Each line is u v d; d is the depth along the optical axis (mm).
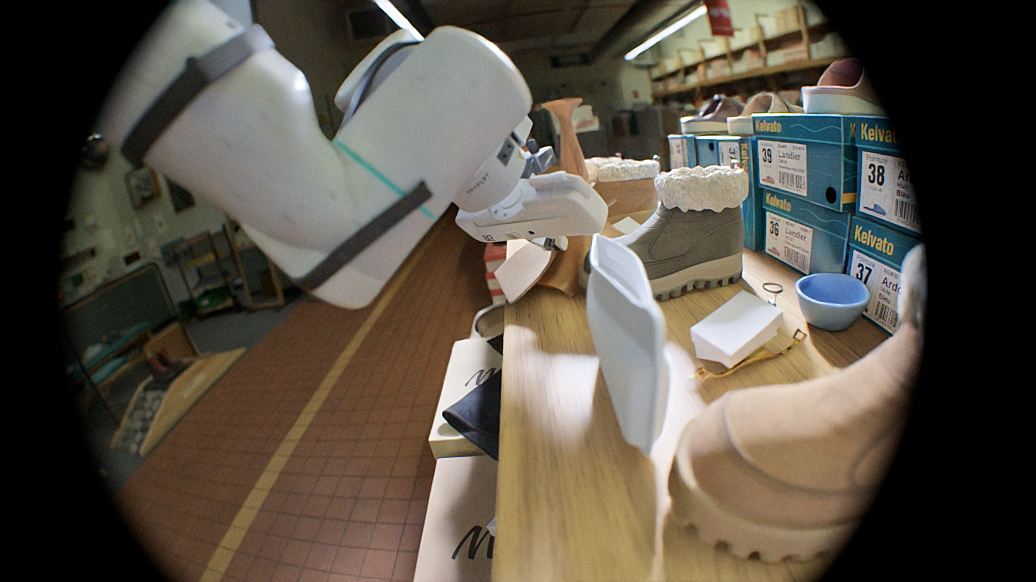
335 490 1216
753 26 5079
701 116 760
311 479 1276
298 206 193
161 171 150
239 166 161
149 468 1344
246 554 922
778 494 134
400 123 211
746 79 6397
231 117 145
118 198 3439
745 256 537
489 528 376
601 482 239
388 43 255
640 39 8058
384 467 1308
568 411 319
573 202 372
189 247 3668
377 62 244
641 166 697
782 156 401
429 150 220
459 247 4121
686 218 431
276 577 845
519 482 256
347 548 964
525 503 237
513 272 565
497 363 732
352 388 1875
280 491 1219
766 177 456
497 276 586
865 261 286
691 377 307
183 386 1898
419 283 3252
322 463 1361
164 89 116
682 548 172
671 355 356
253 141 158
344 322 2764
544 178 374
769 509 137
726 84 7492
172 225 3592
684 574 156
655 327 185
